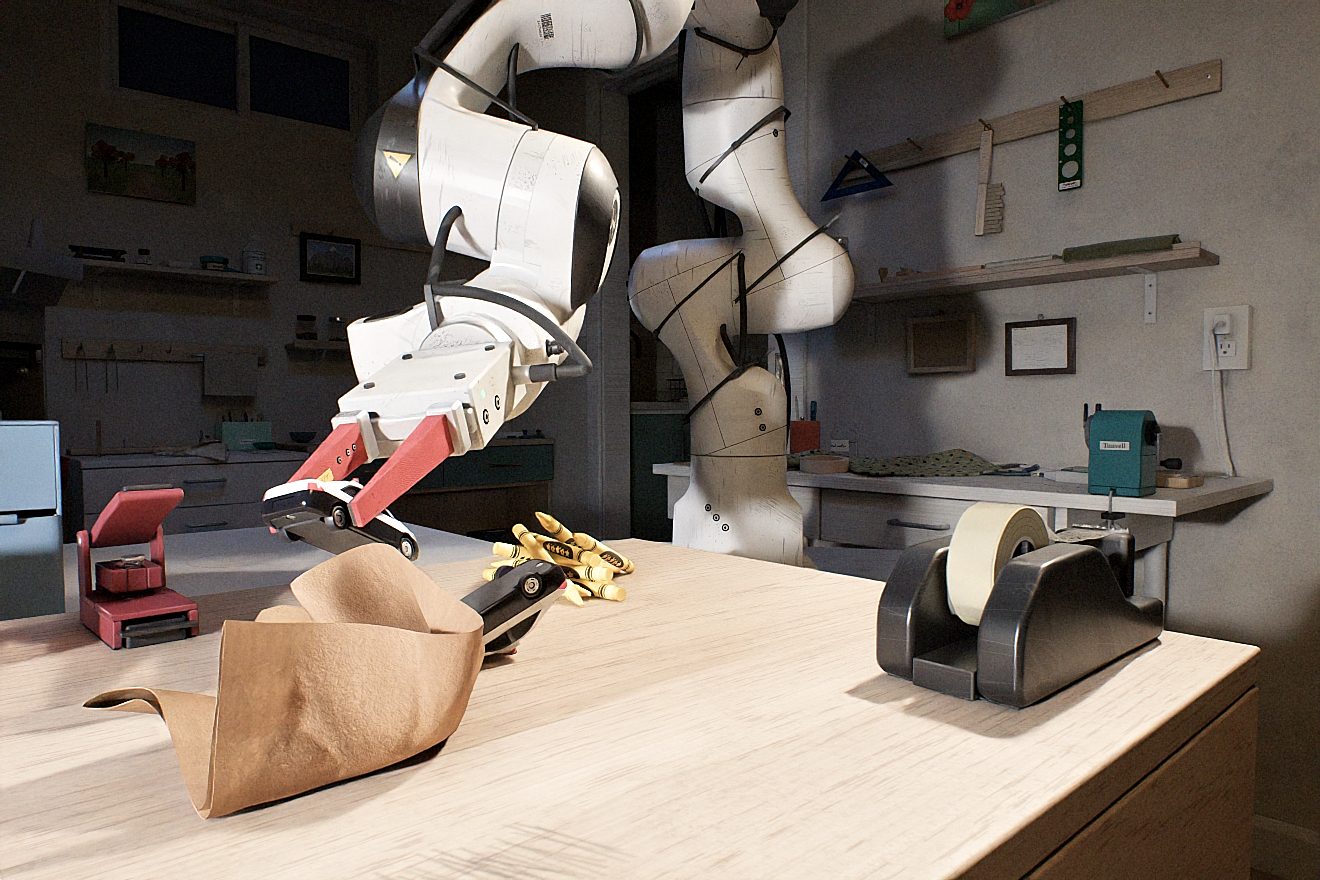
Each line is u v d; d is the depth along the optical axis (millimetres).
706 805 224
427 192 542
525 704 303
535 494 3322
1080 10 1743
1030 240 1843
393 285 3139
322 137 2945
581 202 540
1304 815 1493
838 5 2203
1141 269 1607
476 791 233
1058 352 1796
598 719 288
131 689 238
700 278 911
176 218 2651
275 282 2729
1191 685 318
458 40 596
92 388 2516
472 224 550
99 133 2484
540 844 204
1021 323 1844
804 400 2320
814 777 241
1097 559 328
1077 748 260
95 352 2506
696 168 893
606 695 312
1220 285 1571
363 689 241
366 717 239
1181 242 1547
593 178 545
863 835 208
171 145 2613
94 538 405
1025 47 1834
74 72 2454
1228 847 346
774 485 924
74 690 316
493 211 542
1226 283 1563
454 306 518
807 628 407
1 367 1252
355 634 242
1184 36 1599
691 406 948
